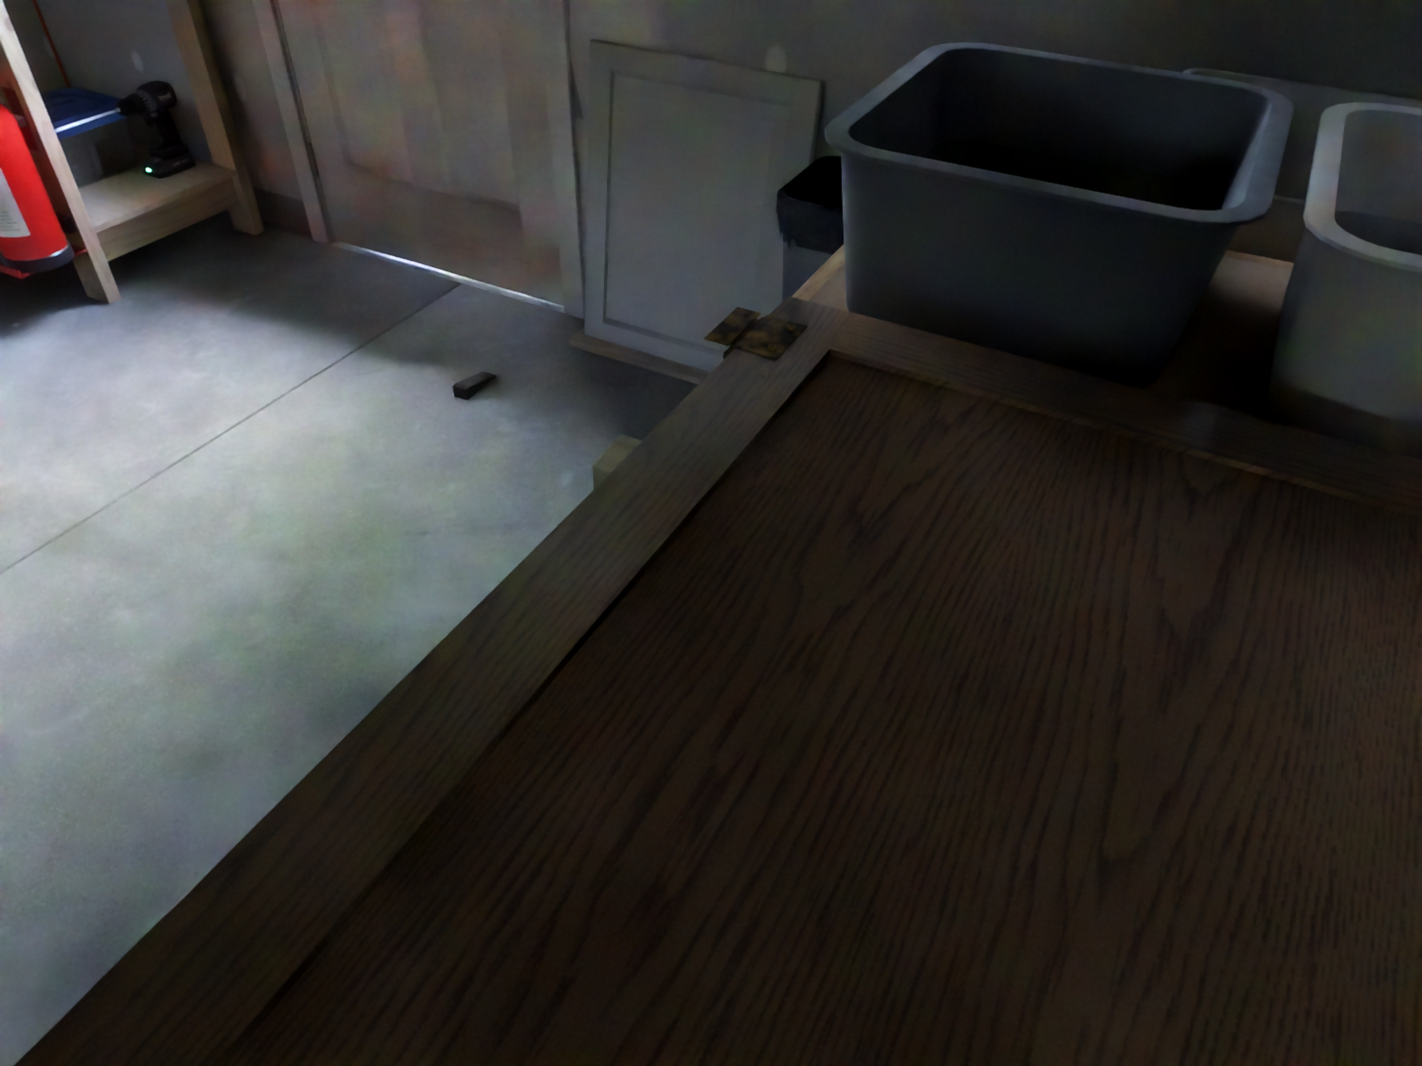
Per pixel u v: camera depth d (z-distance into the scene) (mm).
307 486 2079
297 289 2735
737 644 475
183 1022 332
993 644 478
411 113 2537
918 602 499
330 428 2239
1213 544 538
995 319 749
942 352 677
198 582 1855
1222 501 567
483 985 349
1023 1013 346
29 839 1445
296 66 2627
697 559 520
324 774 408
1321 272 638
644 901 374
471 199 2608
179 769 1541
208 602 1816
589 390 2382
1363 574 522
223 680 1677
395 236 2819
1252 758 431
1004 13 1774
